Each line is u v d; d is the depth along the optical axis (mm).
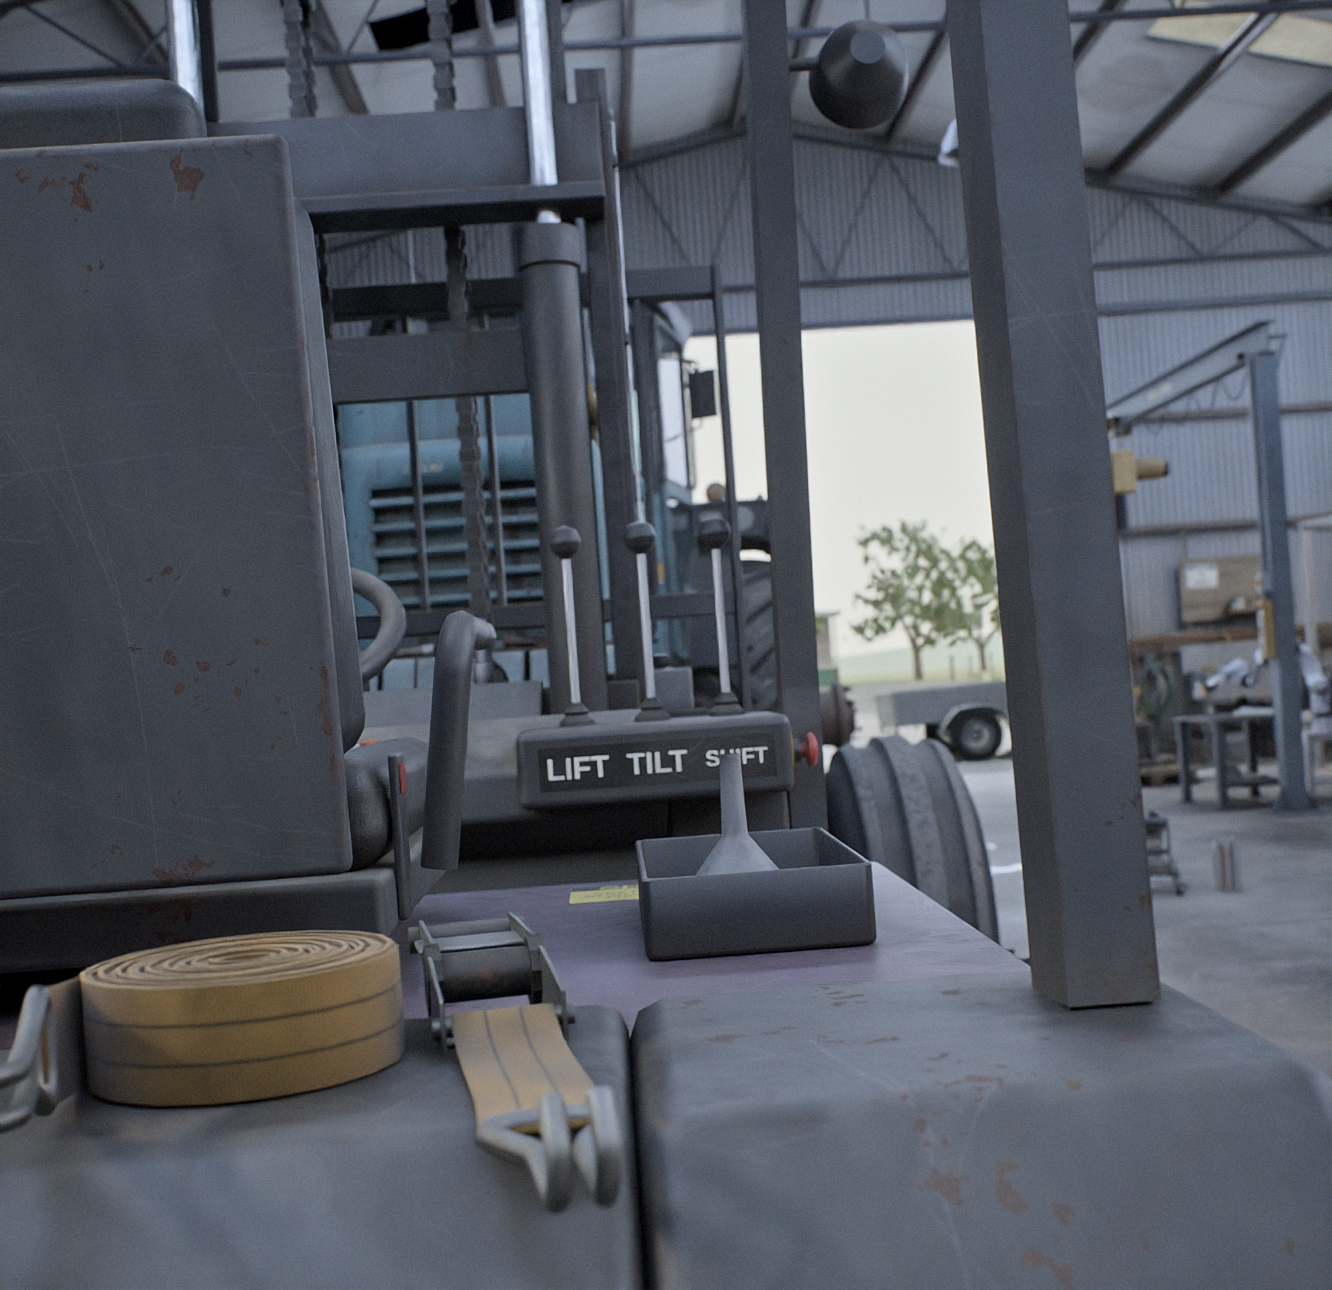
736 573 2774
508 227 16116
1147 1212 608
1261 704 16123
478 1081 704
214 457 1015
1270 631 10735
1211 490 16361
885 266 16248
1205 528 16315
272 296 1005
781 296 1904
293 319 1008
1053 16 816
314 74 2612
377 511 3723
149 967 765
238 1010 710
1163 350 16352
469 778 1896
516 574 3730
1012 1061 693
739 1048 752
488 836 1937
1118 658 792
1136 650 16215
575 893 1620
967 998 827
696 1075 707
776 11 1853
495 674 2609
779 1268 595
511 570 3695
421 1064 764
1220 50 13191
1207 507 16349
